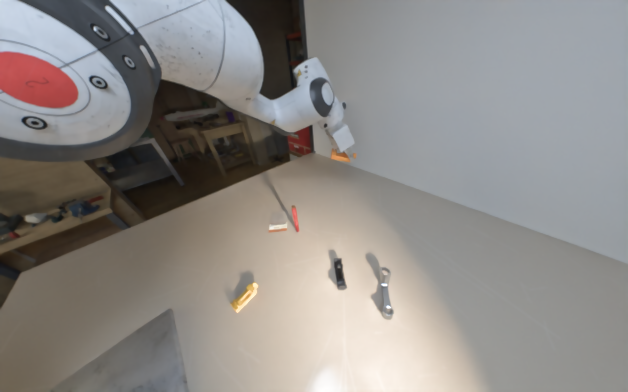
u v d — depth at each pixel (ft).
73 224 3.138
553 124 1.450
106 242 2.004
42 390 1.040
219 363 1.102
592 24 1.154
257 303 1.385
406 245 1.775
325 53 2.654
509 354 1.074
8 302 1.485
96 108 0.325
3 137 0.274
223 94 0.761
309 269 1.606
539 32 1.304
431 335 1.168
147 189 8.563
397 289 1.423
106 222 4.222
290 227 2.064
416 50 1.866
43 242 3.638
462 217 2.067
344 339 1.172
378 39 2.071
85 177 3.705
